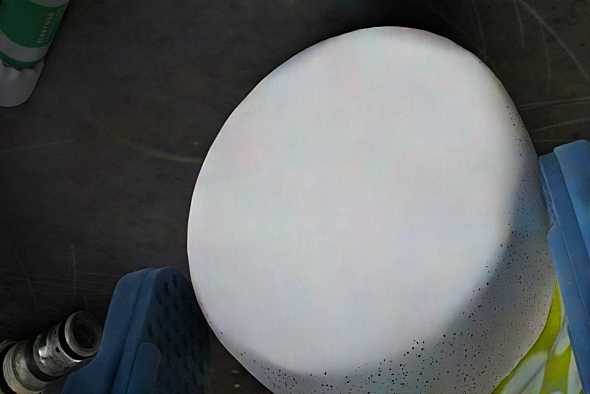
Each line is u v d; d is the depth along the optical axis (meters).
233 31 0.201
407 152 0.176
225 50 0.206
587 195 0.149
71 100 0.216
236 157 0.190
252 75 0.215
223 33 0.202
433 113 0.179
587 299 0.131
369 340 0.157
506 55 0.218
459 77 0.182
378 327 0.158
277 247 0.174
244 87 0.218
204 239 0.181
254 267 0.173
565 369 0.207
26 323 0.313
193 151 0.238
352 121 0.185
